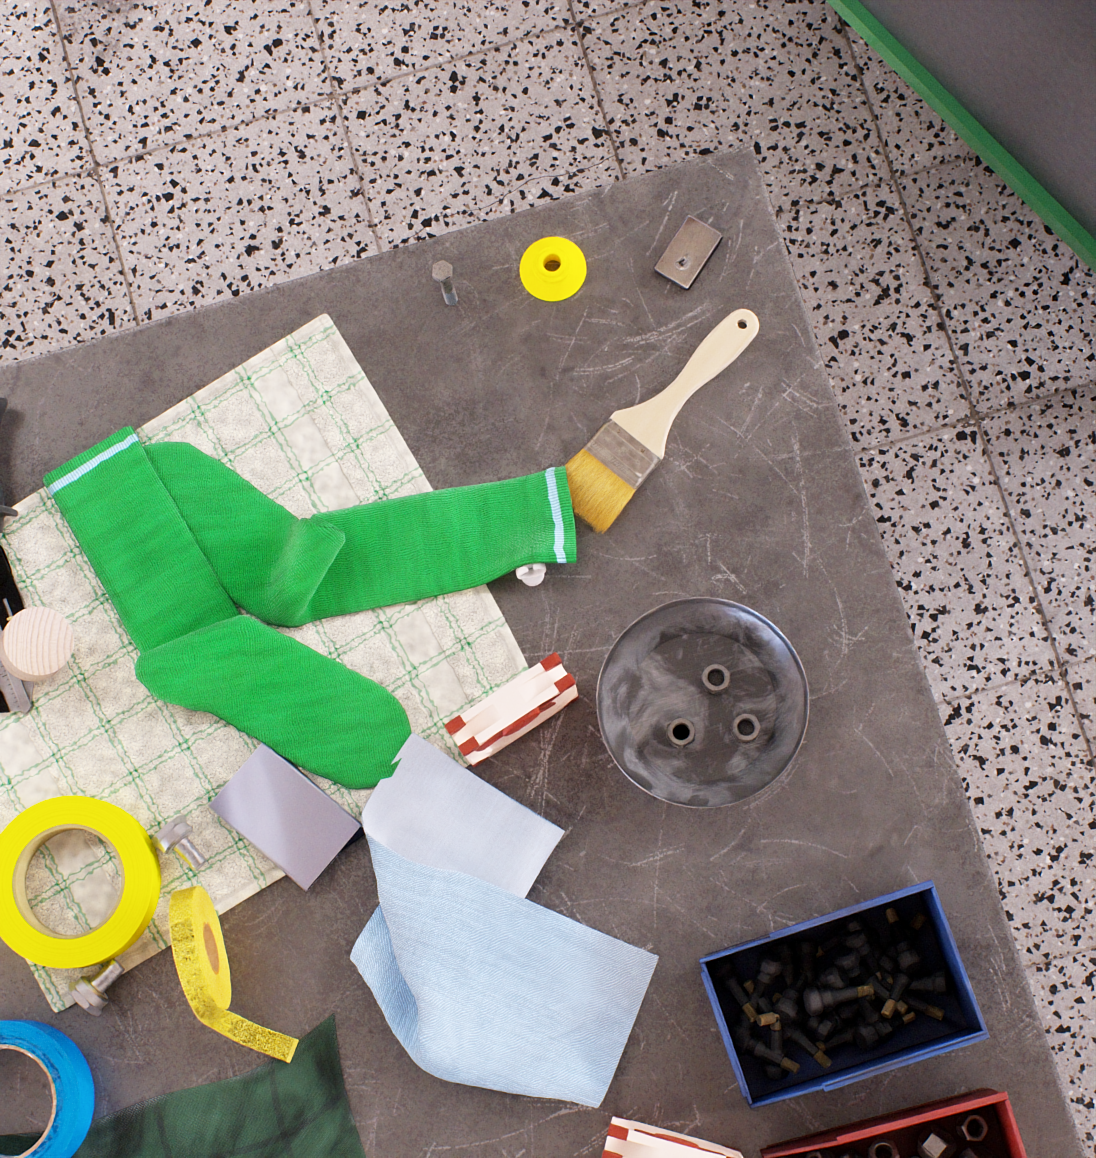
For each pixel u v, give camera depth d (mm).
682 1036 1476
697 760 1497
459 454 1560
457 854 1506
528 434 1559
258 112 2516
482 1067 1467
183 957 1419
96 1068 1500
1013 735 2328
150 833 1523
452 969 1478
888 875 1486
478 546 1535
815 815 1496
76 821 1503
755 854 1495
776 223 1574
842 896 1485
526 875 1490
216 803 1515
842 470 1538
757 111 2474
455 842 1508
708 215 1579
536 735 1520
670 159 2471
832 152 2459
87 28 2550
